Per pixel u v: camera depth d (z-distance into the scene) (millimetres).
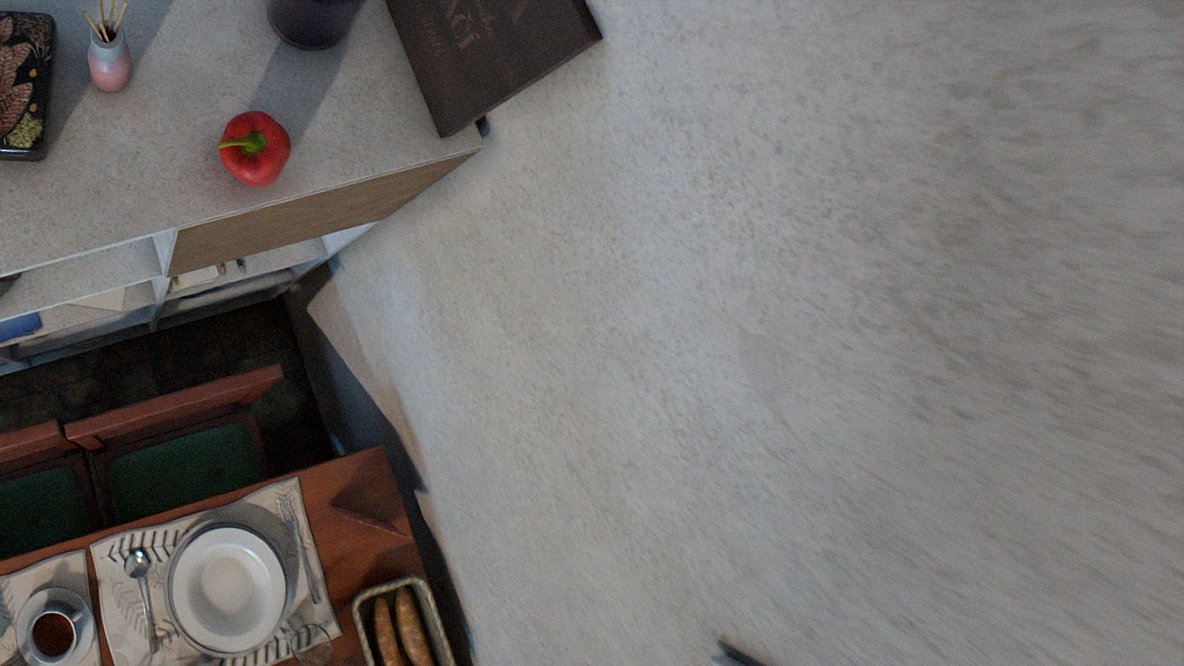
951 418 537
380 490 1553
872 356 559
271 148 866
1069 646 556
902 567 606
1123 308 465
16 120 891
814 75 535
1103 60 439
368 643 1416
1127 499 500
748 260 624
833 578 655
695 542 779
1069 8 441
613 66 722
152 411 1404
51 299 1244
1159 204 444
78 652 1441
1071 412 496
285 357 2346
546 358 965
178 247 1022
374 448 1577
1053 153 458
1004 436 522
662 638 883
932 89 484
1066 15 442
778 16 548
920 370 539
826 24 521
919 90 488
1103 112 444
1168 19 426
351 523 1534
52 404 2292
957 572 579
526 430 1060
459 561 1432
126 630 1467
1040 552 540
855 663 675
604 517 921
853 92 517
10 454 1573
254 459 1810
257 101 957
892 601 624
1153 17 428
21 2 991
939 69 479
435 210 1170
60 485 1781
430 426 1413
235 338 2359
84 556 1504
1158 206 445
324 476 1559
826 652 693
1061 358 488
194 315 2329
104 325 1953
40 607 1468
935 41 477
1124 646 538
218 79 965
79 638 1451
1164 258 450
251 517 1531
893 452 573
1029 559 545
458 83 897
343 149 940
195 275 1623
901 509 587
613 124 742
